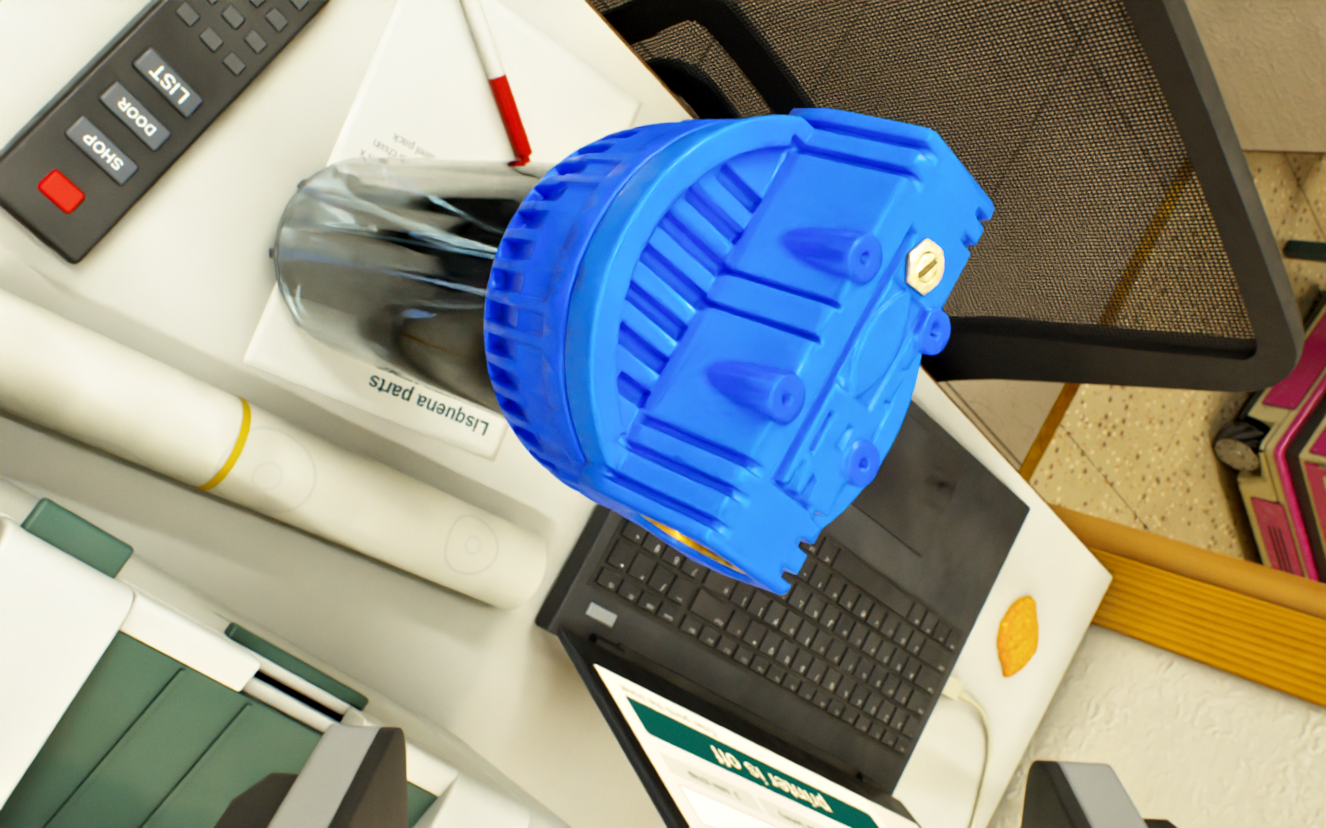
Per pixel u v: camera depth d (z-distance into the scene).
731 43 0.750
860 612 0.851
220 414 0.534
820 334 0.330
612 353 0.333
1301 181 2.637
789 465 0.333
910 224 0.342
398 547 0.599
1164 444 2.517
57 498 0.538
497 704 0.704
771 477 0.335
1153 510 2.544
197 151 0.544
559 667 0.726
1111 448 2.401
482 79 0.619
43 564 0.404
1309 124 2.149
